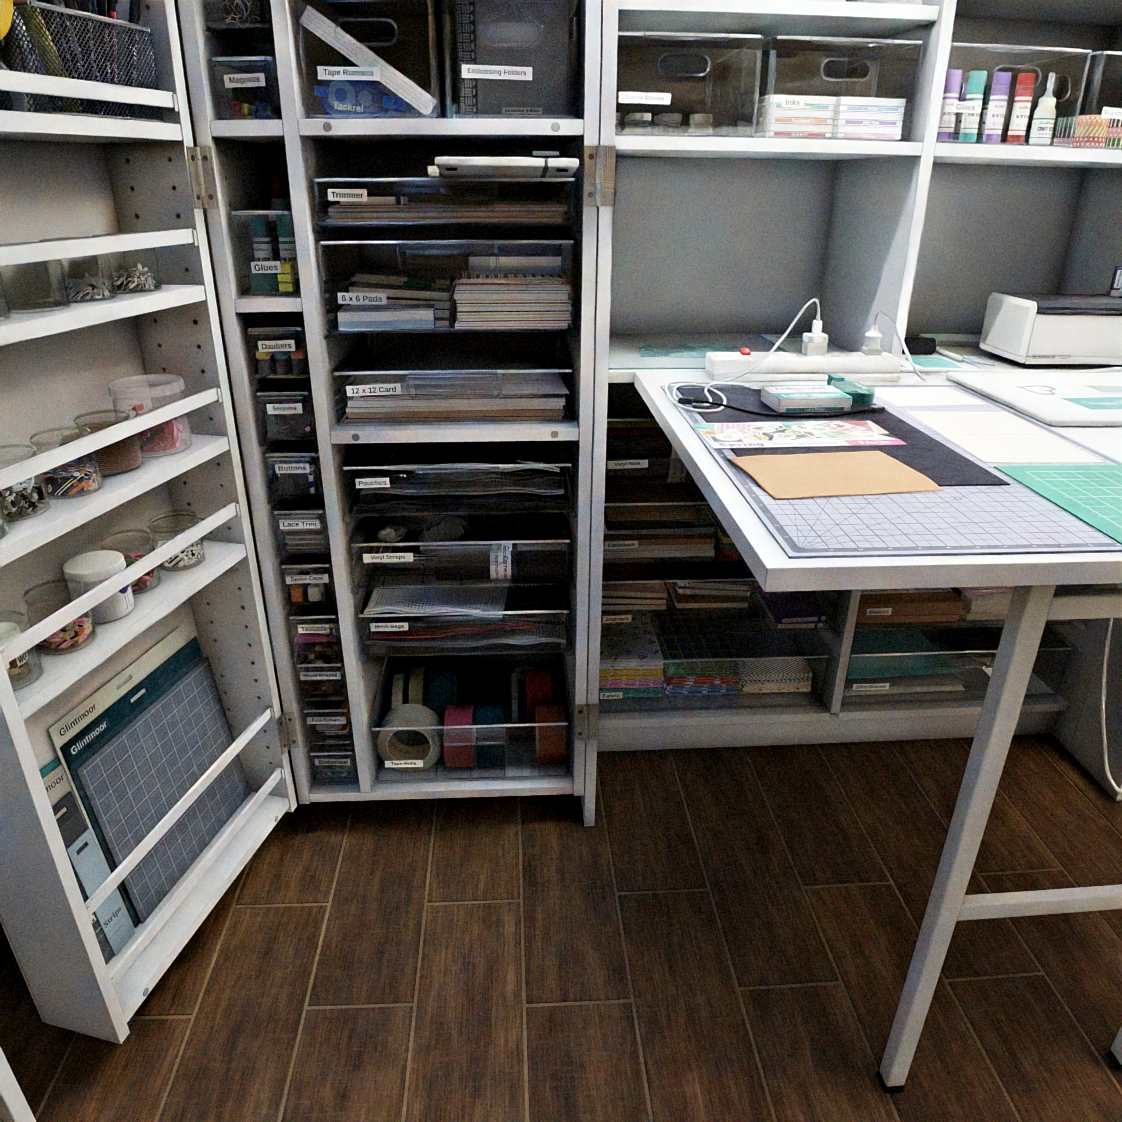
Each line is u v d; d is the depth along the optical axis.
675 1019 1.119
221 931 1.246
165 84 0.938
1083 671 1.603
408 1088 1.029
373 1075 1.043
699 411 1.069
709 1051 1.076
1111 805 1.503
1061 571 0.670
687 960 1.207
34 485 0.860
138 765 1.131
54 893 0.897
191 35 0.933
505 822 1.471
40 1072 1.034
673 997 1.150
